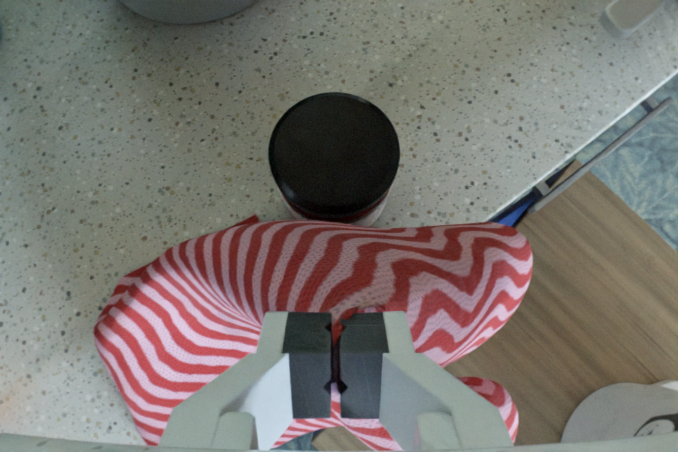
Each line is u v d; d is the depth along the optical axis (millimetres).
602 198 479
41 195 309
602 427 388
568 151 309
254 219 299
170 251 222
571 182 418
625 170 1253
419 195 304
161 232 301
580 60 324
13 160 315
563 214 476
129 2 318
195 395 76
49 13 343
